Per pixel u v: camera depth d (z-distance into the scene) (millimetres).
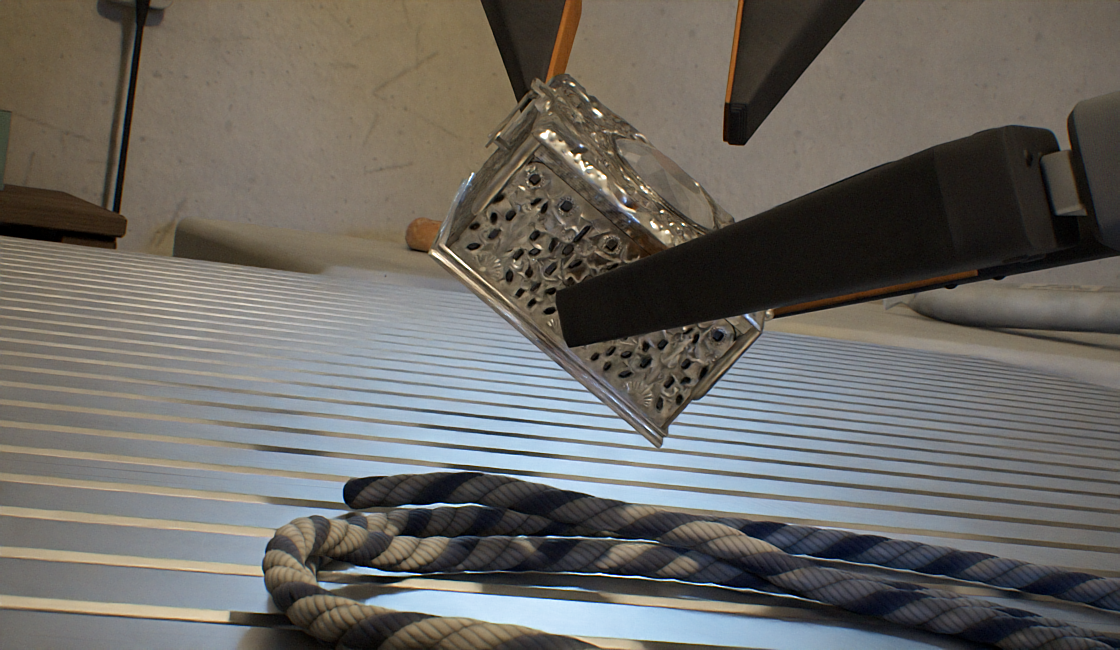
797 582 451
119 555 406
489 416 729
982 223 344
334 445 600
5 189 1960
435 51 2260
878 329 1765
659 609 428
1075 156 353
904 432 884
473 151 2287
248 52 2192
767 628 424
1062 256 444
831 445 791
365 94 2239
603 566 453
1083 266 2564
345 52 2227
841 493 654
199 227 1991
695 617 425
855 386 1101
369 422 673
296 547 369
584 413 784
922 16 2454
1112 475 829
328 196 2237
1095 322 2015
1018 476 776
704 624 419
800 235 369
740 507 591
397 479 485
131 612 365
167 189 2179
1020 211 341
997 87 2498
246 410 650
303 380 756
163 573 395
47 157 2134
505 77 2290
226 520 458
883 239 356
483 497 475
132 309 946
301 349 875
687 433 762
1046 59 2517
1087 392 1327
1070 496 735
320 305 1134
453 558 429
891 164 355
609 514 462
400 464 581
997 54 2493
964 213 345
